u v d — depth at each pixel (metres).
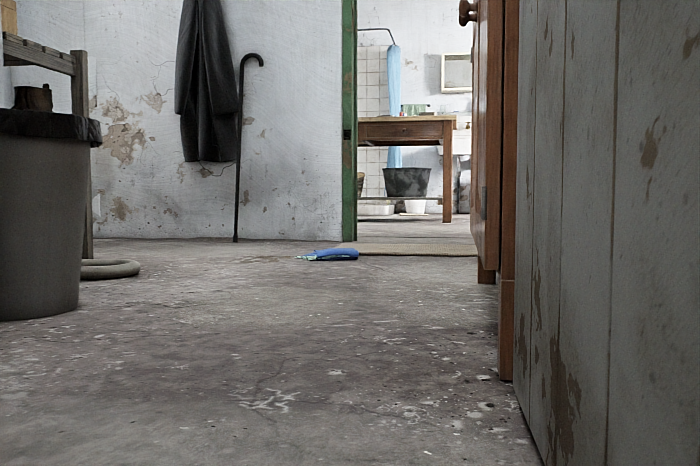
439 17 6.833
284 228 2.868
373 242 2.825
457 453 0.514
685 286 0.197
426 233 3.420
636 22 0.248
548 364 0.432
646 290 0.233
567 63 0.378
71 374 0.738
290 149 2.838
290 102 2.823
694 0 0.192
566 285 0.375
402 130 4.745
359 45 7.015
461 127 6.859
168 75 2.922
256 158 2.871
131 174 2.988
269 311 1.138
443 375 0.736
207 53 2.669
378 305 1.202
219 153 2.822
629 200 0.255
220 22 2.751
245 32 2.839
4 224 1.020
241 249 2.440
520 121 0.588
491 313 1.114
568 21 0.376
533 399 0.496
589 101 0.323
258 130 2.859
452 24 6.813
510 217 0.696
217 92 2.725
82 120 1.084
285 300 1.256
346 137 2.784
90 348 0.863
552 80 0.427
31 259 1.051
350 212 2.808
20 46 1.511
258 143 2.863
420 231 3.610
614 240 0.275
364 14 6.984
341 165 2.802
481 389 0.684
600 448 0.296
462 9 1.045
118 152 2.995
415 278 1.587
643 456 0.235
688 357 0.194
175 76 2.790
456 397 0.657
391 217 5.880
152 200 2.977
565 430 0.375
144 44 2.932
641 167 0.240
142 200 2.986
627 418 0.255
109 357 0.815
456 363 0.789
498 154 0.704
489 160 0.706
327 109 2.795
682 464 0.198
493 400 0.647
